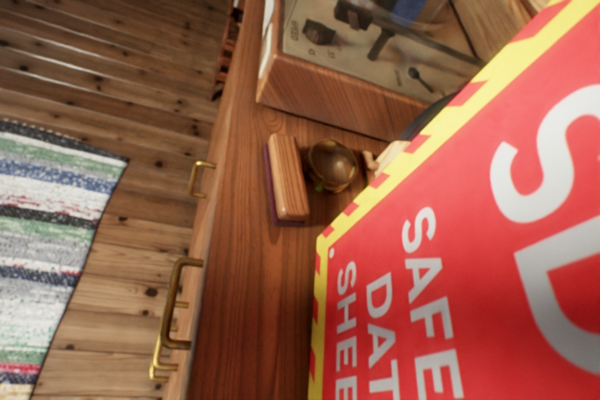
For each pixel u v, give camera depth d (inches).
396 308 7.84
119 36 55.96
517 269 5.29
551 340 4.55
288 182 13.53
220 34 65.72
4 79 44.73
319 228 14.41
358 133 18.56
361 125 17.27
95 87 49.18
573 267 4.55
